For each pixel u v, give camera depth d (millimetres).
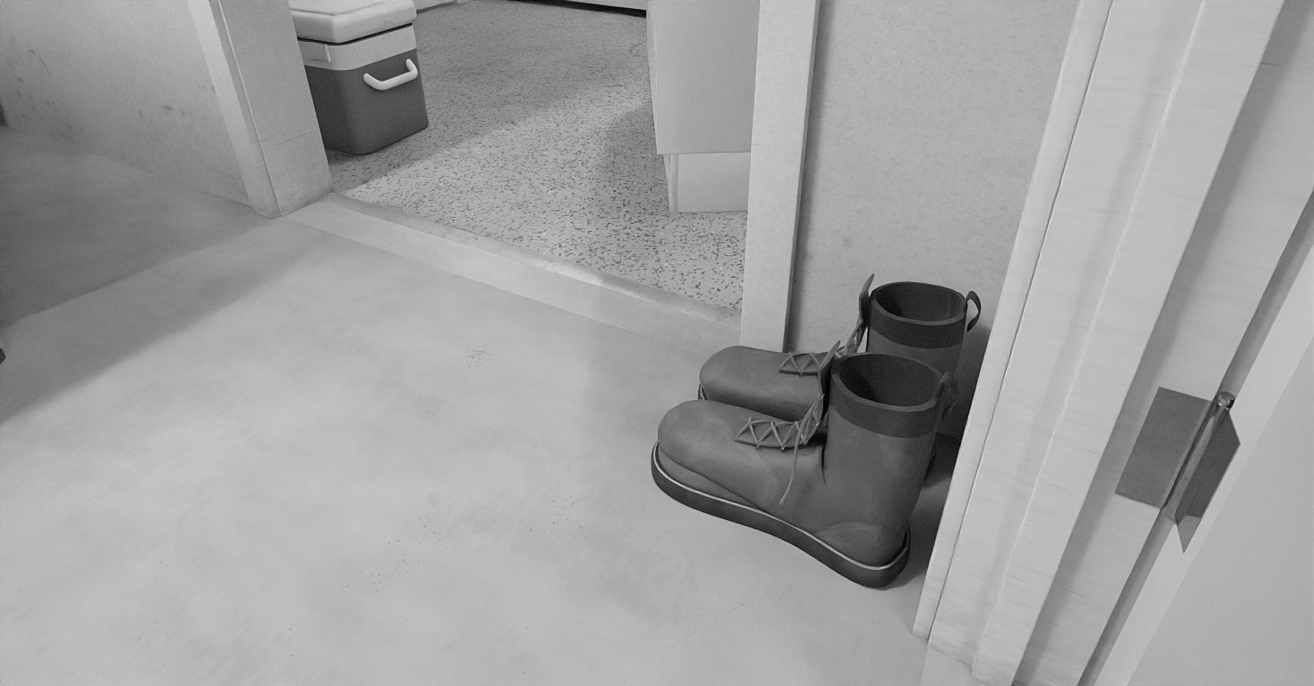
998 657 624
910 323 738
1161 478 495
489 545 767
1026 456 538
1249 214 405
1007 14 677
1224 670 485
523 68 2319
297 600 711
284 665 655
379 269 1249
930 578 642
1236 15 362
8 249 1301
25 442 891
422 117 1819
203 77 1339
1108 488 518
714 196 1429
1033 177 457
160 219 1404
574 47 2550
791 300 934
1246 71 369
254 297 1172
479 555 756
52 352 1045
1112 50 402
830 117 802
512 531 782
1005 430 537
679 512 805
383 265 1260
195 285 1201
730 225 1397
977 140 739
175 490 828
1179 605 476
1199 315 440
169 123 1466
